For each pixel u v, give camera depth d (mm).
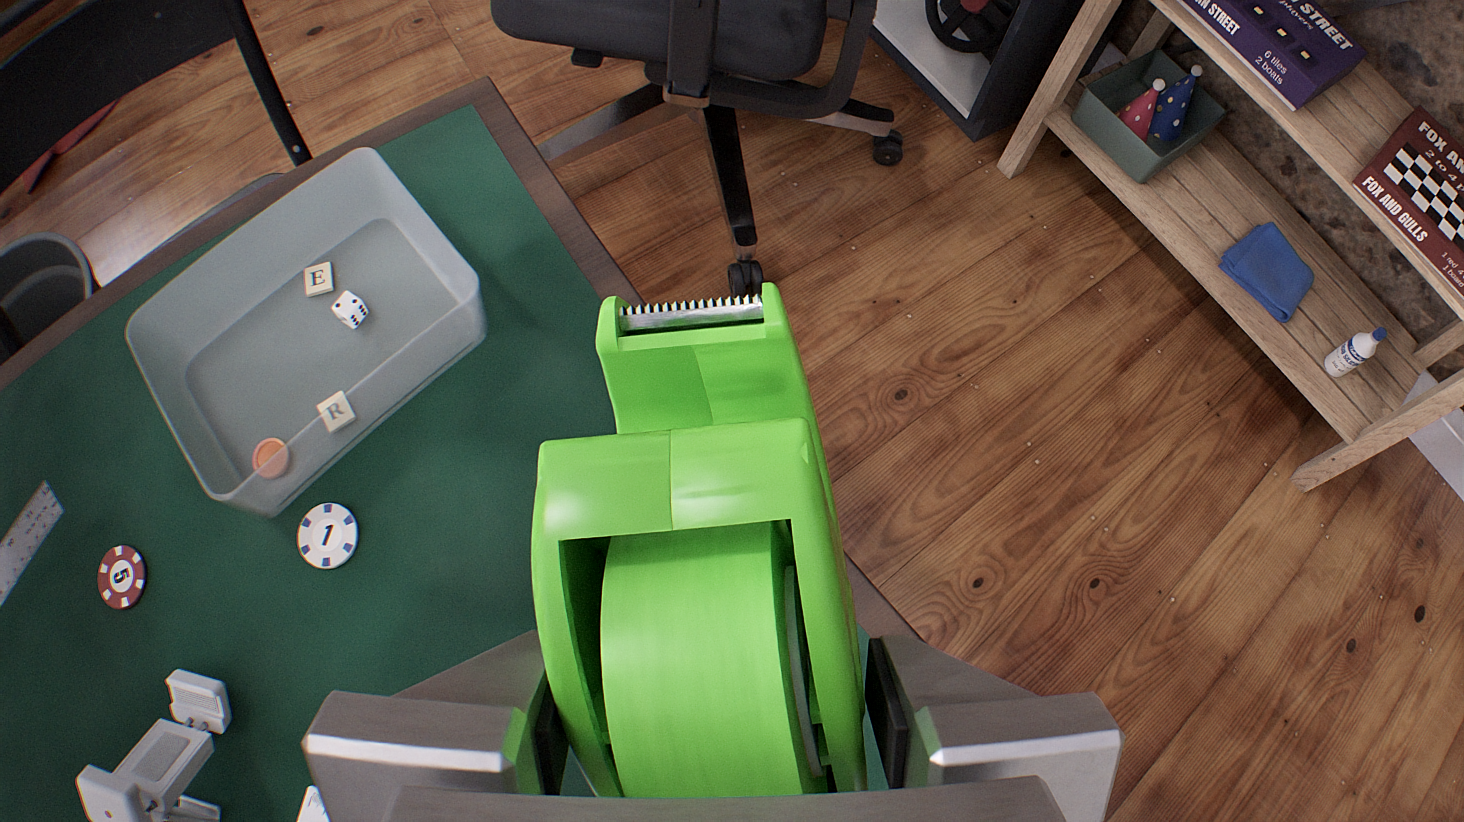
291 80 1138
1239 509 1526
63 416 292
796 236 1431
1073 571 1339
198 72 1049
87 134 887
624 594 101
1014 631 1252
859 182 1540
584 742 96
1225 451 1577
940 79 1615
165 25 474
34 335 647
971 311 1502
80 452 293
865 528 1238
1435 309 1637
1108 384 1544
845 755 108
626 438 105
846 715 107
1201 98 1631
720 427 109
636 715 94
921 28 1667
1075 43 1388
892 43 1637
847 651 106
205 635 300
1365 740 1389
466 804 66
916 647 129
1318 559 1542
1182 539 1447
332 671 331
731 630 101
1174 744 1256
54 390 293
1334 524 1598
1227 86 1693
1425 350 1606
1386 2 1331
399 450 400
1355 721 1401
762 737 97
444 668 361
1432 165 1234
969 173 1657
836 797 82
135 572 287
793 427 111
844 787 111
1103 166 1524
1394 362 1595
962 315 1491
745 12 988
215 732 281
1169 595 1385
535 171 518
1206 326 1710
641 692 95
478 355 446
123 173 910
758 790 97
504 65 1345
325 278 412
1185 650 1346
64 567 262
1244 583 1453
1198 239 1531
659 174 1377
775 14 1001
